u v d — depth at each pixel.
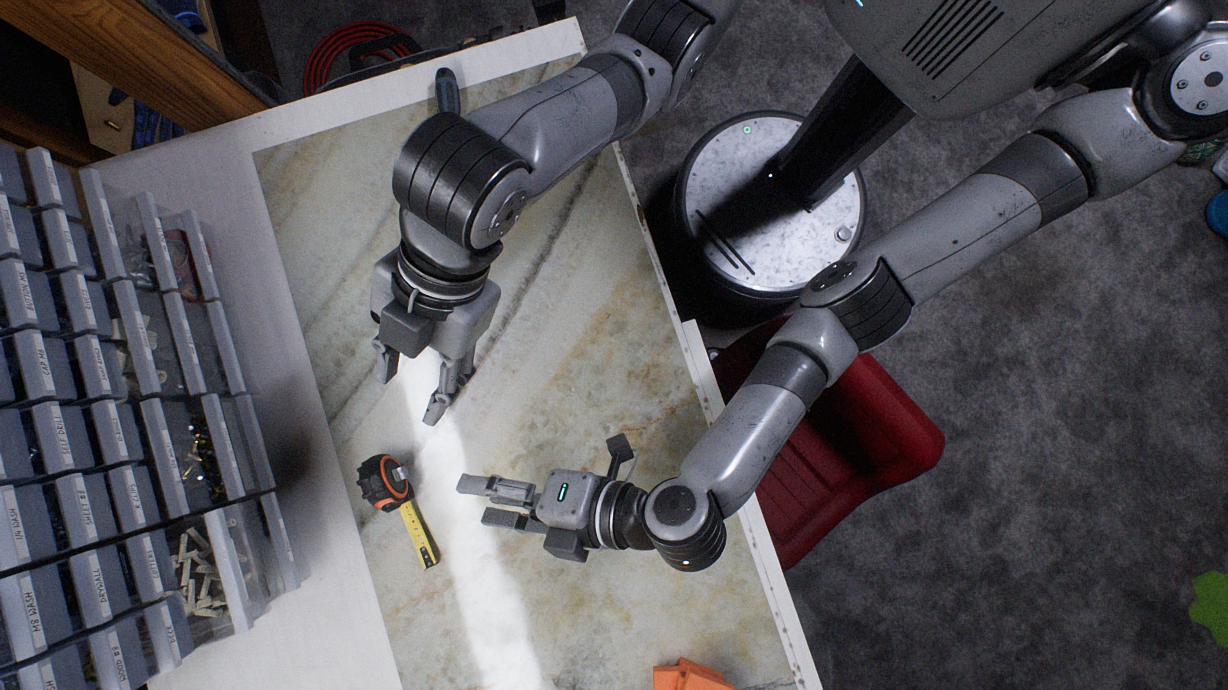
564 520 0.477
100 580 0.393
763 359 0.542
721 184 1.374
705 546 0.442
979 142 1.662
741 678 0.656
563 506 0.482
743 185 1.374
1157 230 1.643
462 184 0.293
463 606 0.660
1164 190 1.654
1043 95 1.678
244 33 1.628
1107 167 0.469
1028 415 1.588
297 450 0.676
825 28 1.690
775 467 1.140
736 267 1.354
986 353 1.604
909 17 0.565
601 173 0.711
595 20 1.684
